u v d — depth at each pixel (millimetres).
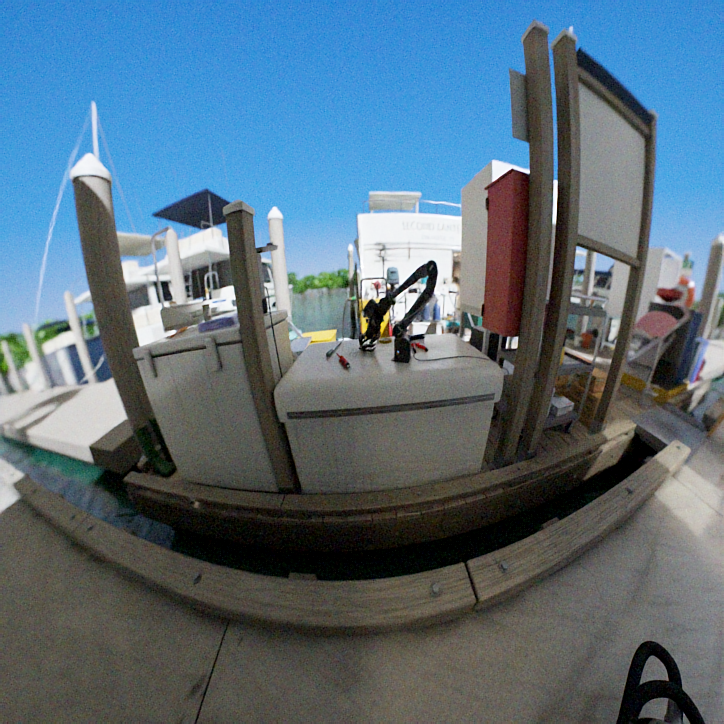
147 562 467
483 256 1481
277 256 3116
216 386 789
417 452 963
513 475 960
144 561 465
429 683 393
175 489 879
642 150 515
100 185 620
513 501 1018
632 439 1069
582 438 1165
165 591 446
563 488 1073
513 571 524
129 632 321
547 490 1042
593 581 468
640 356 1282
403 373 846
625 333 880
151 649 320
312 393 809
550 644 380
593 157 573
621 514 522
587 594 445
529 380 885
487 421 942
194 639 407
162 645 347
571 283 738
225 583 509
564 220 671
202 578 498
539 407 959
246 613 450
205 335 716
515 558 558
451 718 310
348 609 501
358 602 519
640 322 1221
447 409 899
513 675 354
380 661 457
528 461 1020
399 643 499
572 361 1183
